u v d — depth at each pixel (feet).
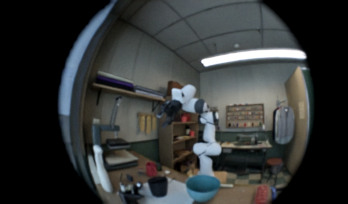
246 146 5.693
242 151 7.026
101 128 1.953
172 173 2.270
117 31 2.993
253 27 3.389
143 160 2.903
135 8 2.530
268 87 6.401
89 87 2.350
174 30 4.533
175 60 6.859
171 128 4.735
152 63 5.066
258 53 4.000
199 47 6.109
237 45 5.193
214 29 4.304
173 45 5.917
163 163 4.793
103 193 0.778
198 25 4.128
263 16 2.319
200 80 10.030
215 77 9.185
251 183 4.150
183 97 1.922
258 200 0.682
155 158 4.818
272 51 3.452
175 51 6.633
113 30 2.792
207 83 9.577
